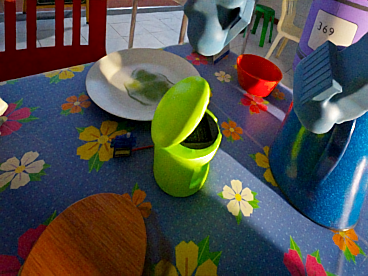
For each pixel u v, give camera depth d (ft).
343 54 0.504
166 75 1.555
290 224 0.889
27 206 0.729
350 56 0.481
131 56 1.611
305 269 0.768
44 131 0.977
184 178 0.836
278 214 0.913
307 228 0.892
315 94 0.481
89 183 0.837
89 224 0.697
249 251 0.774
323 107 0.482
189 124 0.774
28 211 0.718
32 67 2.563
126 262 0.641
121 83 1.360
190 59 1.889
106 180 0.862
